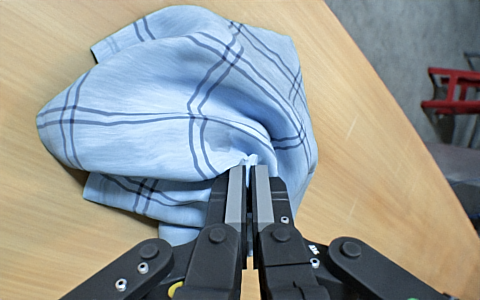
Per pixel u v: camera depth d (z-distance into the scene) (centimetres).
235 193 9.8
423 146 32.1
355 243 7.4
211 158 11.2
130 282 6.6
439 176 37.0
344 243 7.4
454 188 109.6
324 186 23.0
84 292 6.4
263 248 7.5
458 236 49.2
